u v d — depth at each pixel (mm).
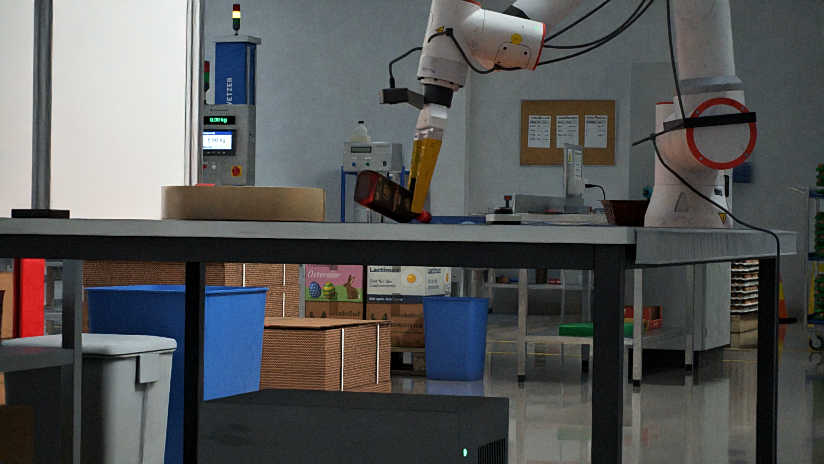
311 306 11299
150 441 4809
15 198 3751
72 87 3963
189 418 4467
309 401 3070
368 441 2968
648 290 12073
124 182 4193
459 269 12198
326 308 11270
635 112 12096
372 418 2966
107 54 4108
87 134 4028
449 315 10696
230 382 5214
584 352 11958
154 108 4327
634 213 3848
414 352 11044
